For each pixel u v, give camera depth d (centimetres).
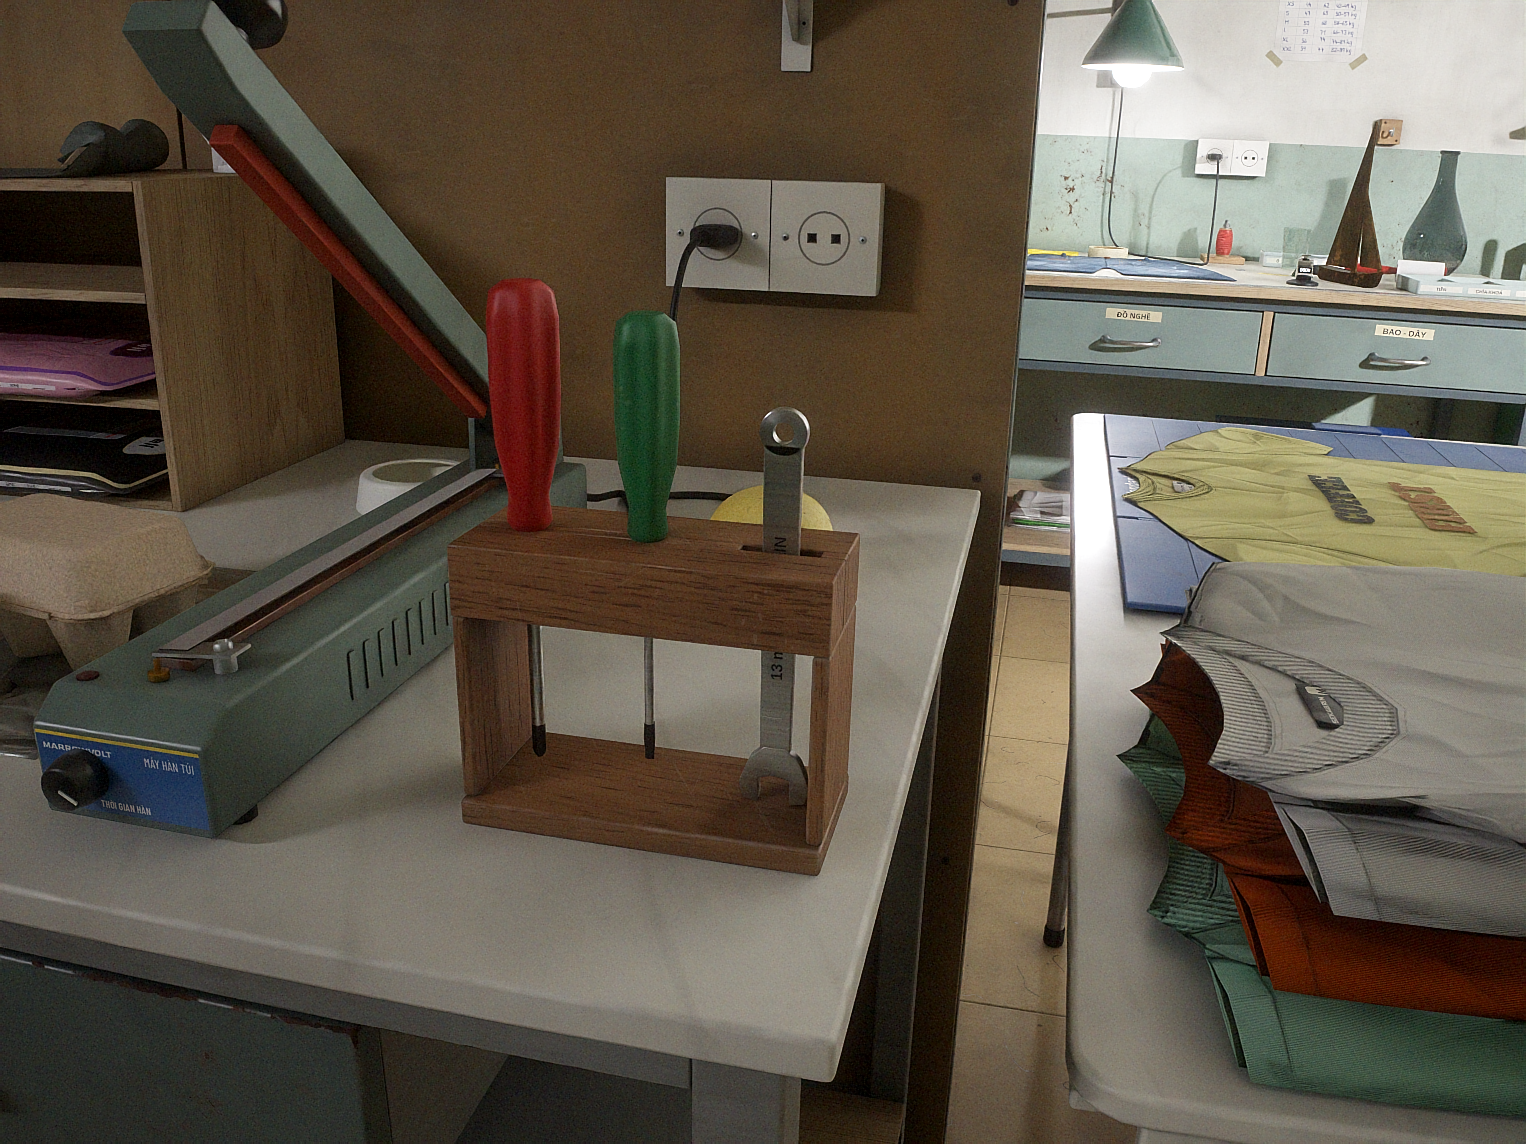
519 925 45.8
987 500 105.6
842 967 43.9
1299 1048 47.2
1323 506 118.7
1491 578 70.3
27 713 60.8
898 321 102.5
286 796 54.1
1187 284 266.9
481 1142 75.3
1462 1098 45.5
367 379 115.2
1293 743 56.4
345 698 57.8
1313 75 307.4
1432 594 69.4
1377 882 45.1
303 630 56.4
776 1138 44.6
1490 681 61.3
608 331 108.5
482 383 74.9
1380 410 329.1
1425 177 308.9
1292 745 56.2
